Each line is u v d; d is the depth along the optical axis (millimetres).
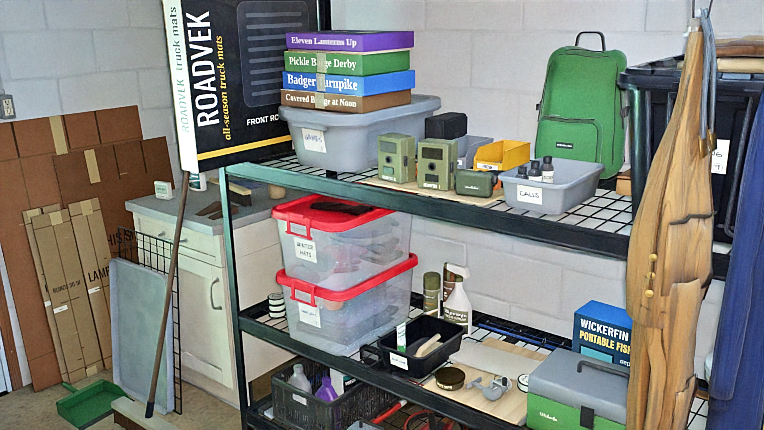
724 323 1363
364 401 2702
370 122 2186
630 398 1590
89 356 3367
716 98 1441
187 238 2895
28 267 3158
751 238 1298
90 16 3232
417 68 2655
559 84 2084
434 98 2467
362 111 2156
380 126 2270
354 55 2140
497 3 2377
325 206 2393
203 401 3143
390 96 2260
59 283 3235
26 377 3305
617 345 2070
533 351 2381
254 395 3181
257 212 2874
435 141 1993
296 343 2524
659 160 1327
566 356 2024
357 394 2655
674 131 1300
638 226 1354
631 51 2134
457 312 2479
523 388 2136
